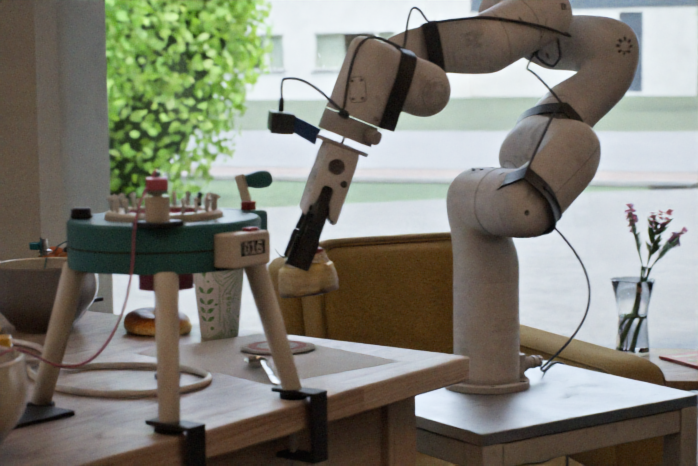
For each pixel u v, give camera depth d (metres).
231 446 1.535
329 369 1.816
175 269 1.519
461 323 2.098
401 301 2.820
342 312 2.773
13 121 2.985
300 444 1.726
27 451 1.421
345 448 1.796
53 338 1.599
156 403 1.631
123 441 1.458
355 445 1.812
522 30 2.052
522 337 2.942
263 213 1.696
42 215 3.054
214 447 1.514
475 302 2.081
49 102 3.055
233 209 1.708
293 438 1.659
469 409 1.980
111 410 1.598
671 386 2.881
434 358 1.883
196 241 1.524
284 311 2.862
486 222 2.049
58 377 1.783
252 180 1.750
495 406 1.997
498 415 1.943
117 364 1.835
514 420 1.913
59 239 3.094
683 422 2.051
